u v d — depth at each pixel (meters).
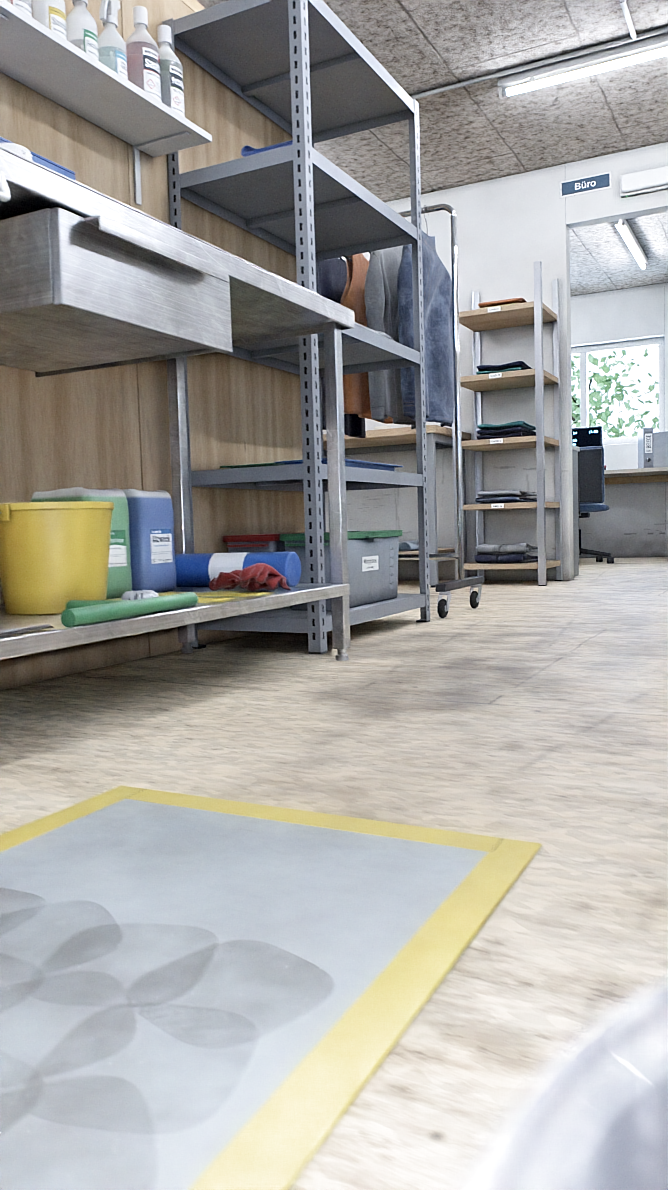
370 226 3.006
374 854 0.933
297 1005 0.643
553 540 5.111
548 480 5.100
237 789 1.192
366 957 0.711
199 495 2.695
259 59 2.716
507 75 3.916
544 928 0.759
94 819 1.075
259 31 2.563
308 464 2.406
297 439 3.231
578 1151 0.122
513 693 1.799
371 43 3.644
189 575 2.331
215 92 2.763
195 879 0.881
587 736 1.425
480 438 4.878
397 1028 0.609
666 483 7.618
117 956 0.725
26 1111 0.533
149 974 0.694
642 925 0.759
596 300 7.775
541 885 0.848
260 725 1.576
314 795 1.155
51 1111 0.532
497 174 5.058
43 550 1.647
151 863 0.927
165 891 0.853
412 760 1.312
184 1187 0.468
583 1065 0.132
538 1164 0.117
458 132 4.499
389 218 2.844
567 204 4.943
